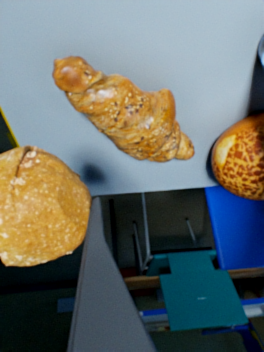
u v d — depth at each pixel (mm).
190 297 1383
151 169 341
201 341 3131
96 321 71
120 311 74
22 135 271
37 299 3344
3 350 3037
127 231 2365
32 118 255
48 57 207
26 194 97
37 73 217
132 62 218
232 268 429
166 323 1646
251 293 3441
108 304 76
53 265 2908
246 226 455
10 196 95
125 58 214
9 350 3038
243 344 3123
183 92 248
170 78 234
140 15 189
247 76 240
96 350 65
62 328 3173
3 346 3059
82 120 263
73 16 185
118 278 83
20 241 98
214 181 381
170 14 191
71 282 3460
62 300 3326
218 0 186
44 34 193
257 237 449
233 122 287
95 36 198
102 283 82
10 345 3066
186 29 200
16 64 209
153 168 340
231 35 208
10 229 96
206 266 1521
